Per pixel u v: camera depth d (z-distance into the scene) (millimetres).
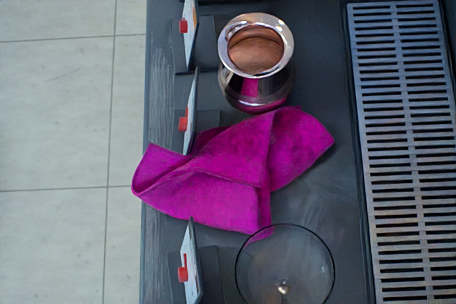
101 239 1966
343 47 1089
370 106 1026
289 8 1134
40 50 2205
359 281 964
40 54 2200
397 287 944
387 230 956
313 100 1070
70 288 1917
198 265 859
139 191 1001
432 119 1014
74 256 1951
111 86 2146
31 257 1955
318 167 1029
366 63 1056
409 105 1024
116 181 2029
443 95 1028
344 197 1011
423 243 947
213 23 1122
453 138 1021
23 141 2090
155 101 1081
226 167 981
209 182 1004
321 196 1013
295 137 1019
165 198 994
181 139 1049
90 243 1963
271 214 1006
